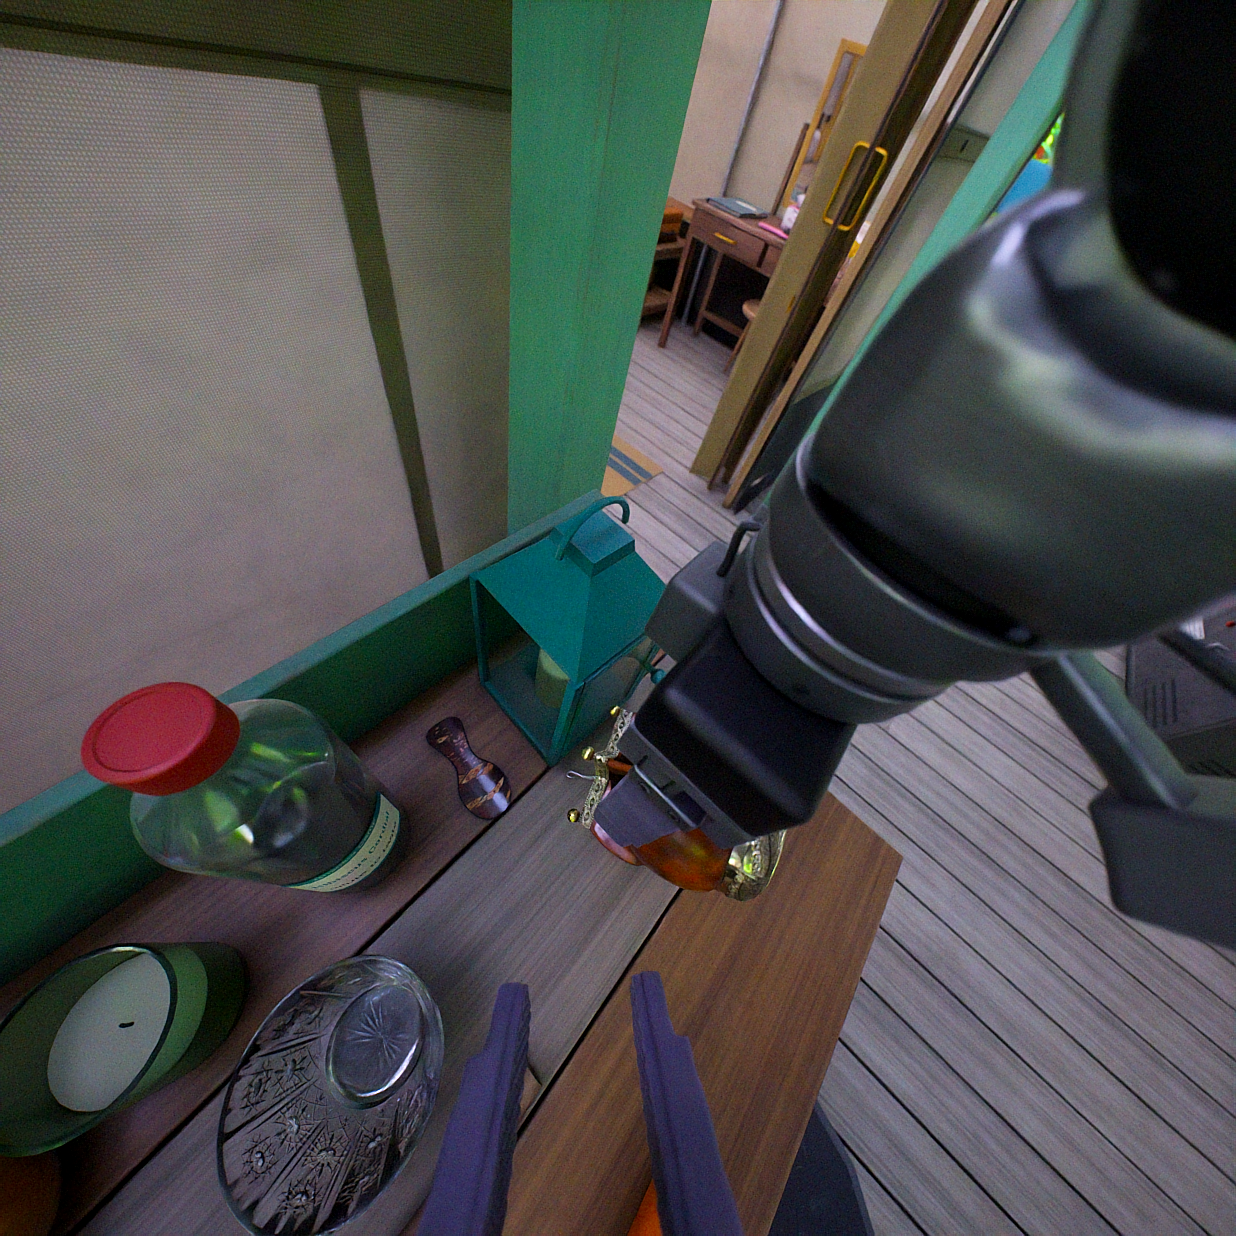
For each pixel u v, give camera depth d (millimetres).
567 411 412
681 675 111
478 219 418
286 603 540
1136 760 81
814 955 352
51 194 245
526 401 440
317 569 542
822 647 98
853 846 409
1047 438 57
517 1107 136
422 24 308
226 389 361
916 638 80
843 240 1399
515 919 327
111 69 233
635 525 1878
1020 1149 965
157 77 246
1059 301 53
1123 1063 1098
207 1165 238
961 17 1051
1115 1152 994
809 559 88
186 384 340
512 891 336
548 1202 254
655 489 2048
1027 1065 1064
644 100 270
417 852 338
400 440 514
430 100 340
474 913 324
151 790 133
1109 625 63
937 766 1488
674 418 2449
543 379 407
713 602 138
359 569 597
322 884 243
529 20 257
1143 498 54
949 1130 959
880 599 79
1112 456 54
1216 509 51
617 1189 262
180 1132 243
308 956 293
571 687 259
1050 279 52
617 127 268
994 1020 1095
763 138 2426
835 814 423
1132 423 52
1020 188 3647
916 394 63
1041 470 59
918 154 1107
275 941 294
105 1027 227
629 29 238
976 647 77
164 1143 247
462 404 541
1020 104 998
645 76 261
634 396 2500
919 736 1544
